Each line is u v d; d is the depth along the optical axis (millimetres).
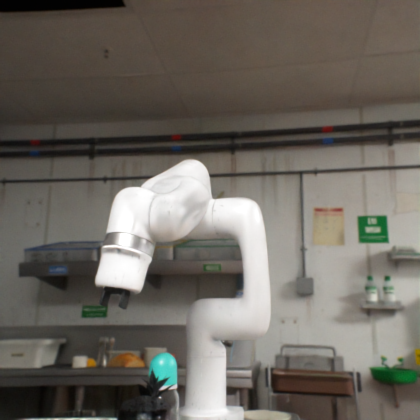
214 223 936
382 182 3505
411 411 3165
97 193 3829
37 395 3549
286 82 3290
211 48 2906
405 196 3459
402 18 2667
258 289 910
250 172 3650
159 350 3057
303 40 2829
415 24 2722
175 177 822
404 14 2636
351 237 3451
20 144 3938
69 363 3233
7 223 3886
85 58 3050
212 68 3121
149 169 3807
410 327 3268
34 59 3088
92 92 3474
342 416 3063
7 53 3039
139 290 713
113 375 2701
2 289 3769
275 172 3615
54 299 3688
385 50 2952
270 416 1179
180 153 3797
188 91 3421
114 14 2626
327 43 2861
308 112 3708
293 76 3214
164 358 789
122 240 710
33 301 3710
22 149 4012
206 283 3537
